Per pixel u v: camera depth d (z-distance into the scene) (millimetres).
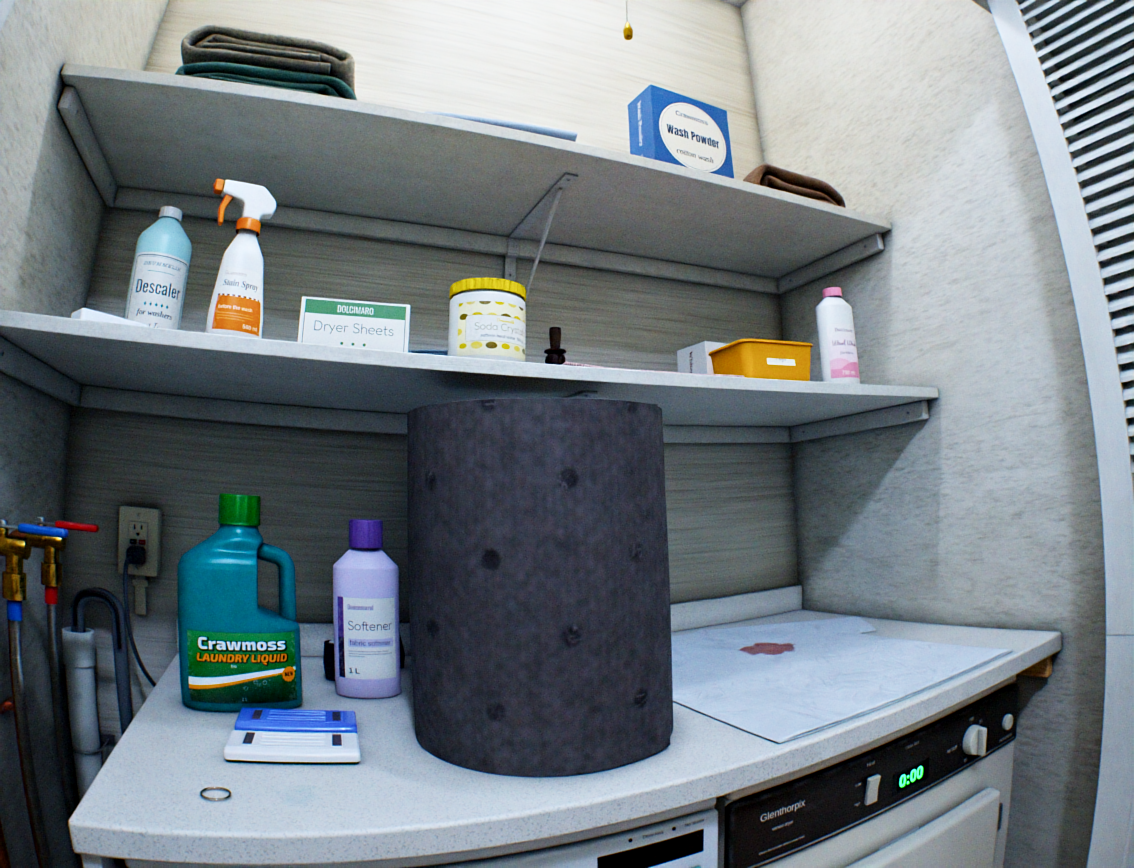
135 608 911
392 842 440
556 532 647
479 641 622
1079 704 823
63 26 703
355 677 816
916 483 1246
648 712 641
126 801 392
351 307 946
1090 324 828
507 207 1261
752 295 1676
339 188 1151
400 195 1192
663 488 771
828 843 650
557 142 1055
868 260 1440
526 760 581
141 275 866
